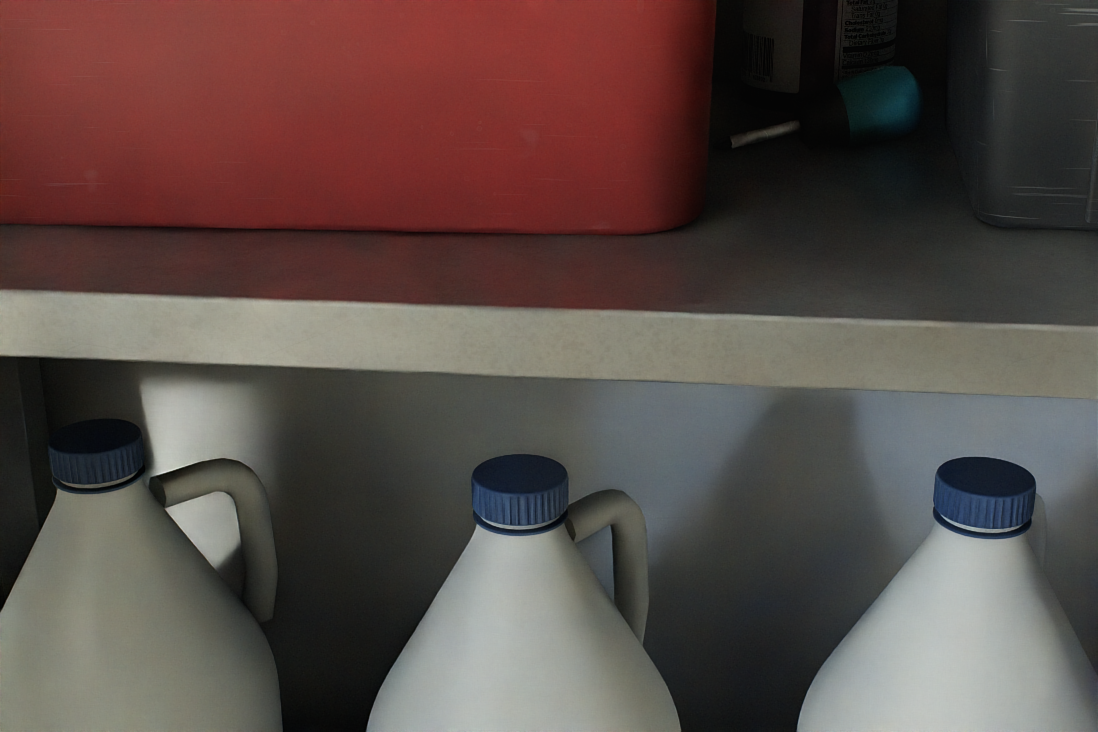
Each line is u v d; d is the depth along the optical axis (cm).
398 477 99.1
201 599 78.3
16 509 98.4
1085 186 58.3
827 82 75.4
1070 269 55.0
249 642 80.4
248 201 59.4
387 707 74.6
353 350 52.8
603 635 72.9
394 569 101.6
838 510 96.3
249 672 79.3
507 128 57.5
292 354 53.2
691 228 59.9
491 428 97.2
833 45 74.7
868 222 60.6
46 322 53.8
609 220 58.5
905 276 54.4
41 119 58.9
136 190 59.7
